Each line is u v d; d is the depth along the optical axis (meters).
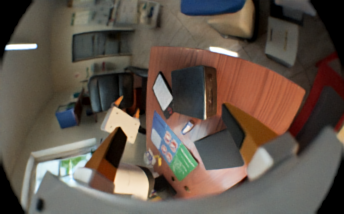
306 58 0.197
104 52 4.510
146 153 0.723
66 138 0.882
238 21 0.391
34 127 0.686
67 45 1.495
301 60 0.243
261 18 0.373
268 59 0.490
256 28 0.454
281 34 0.254
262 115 0.147
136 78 1.835
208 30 0.850
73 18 1.126
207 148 0.263
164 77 0.386
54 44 1.153
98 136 1.098
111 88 1.026
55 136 0.816
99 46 4.474
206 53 0.222
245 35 0.509
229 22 0.444
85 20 1.426
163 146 0.521
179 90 0.259
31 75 0.622
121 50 4.453
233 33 0.577
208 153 0.262
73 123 1.075
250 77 0.154
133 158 0.970
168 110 0.399
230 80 0.192
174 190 0.544
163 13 1.322
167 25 1.336
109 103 1.098
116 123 0.319
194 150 0.333
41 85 1.062
